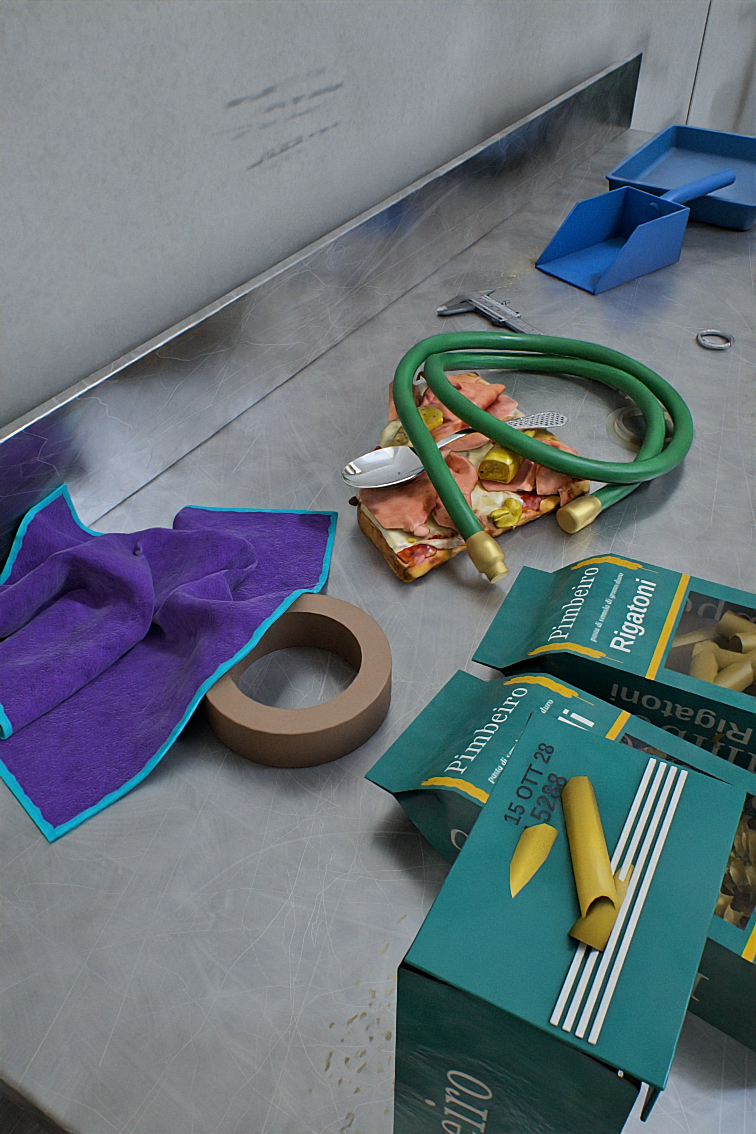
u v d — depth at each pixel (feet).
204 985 1.405
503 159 3.448
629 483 2.273
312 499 2.305
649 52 4.787
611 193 3.357
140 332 2.341
